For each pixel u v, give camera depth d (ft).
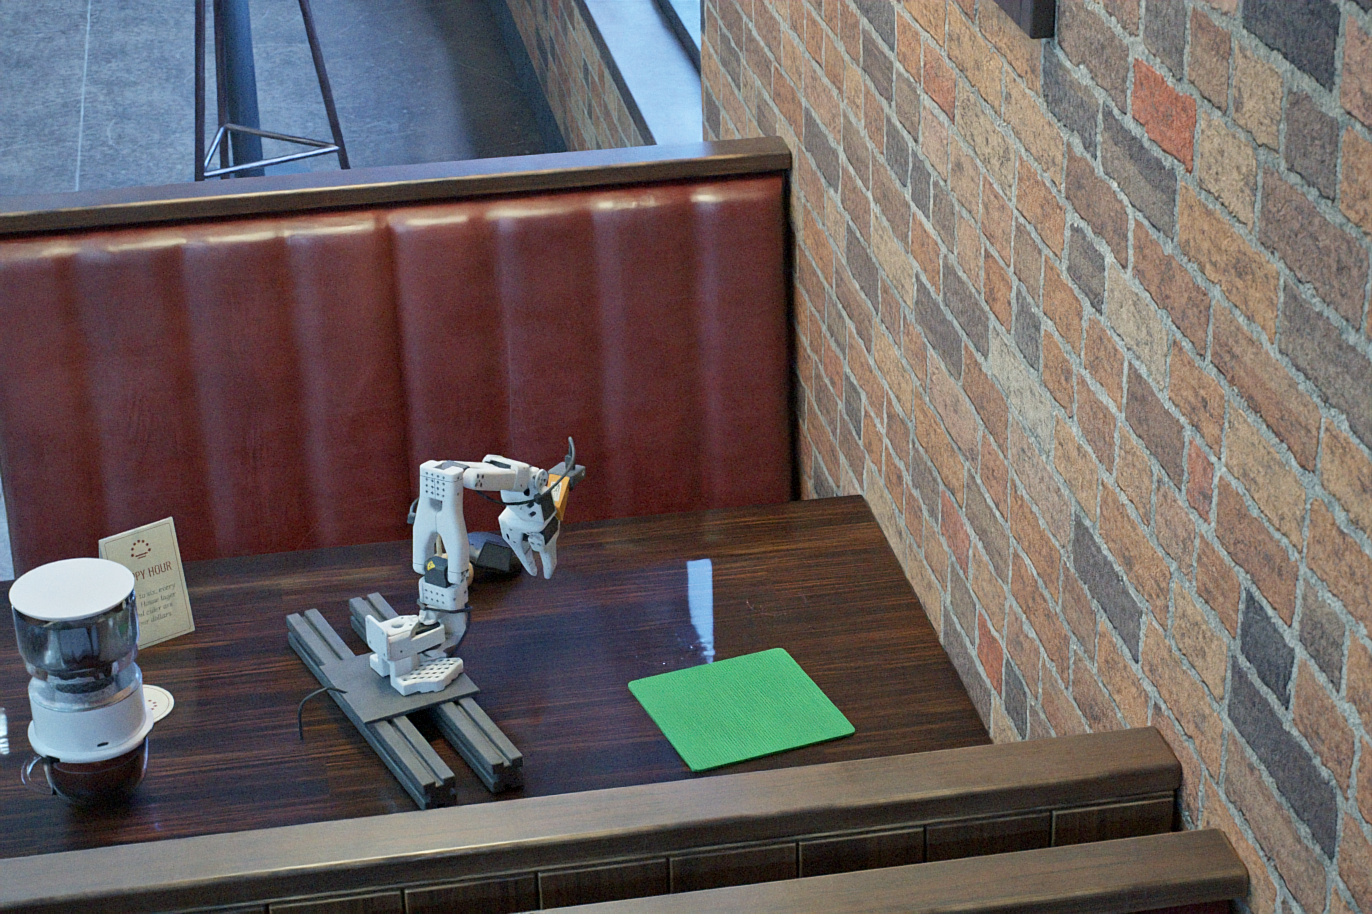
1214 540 7.764
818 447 13.319
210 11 28.051
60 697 9.899
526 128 24.568
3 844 9.940
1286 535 7.201
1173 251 7.873
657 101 17.722
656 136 17.105
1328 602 6.955
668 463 13.514
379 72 26.118
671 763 10.350
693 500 13.617
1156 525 8.268
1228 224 7.407
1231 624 7.691
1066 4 8.658
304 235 12.842
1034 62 9.069
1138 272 8.205
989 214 9.807
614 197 13.124
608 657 11.078
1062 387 9.110
